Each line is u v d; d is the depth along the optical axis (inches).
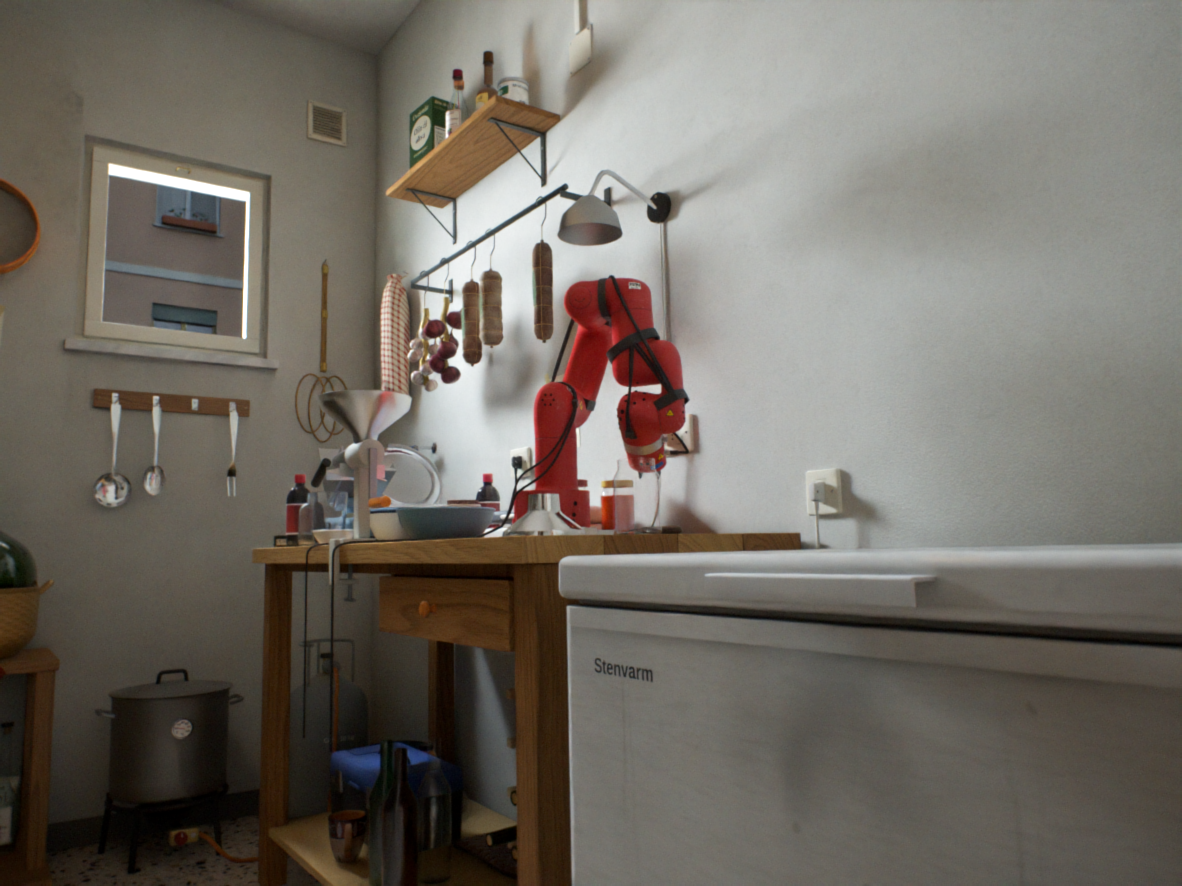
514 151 99.81
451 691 104.12
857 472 59.57
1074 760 24.53
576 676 44.49
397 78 131.63
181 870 95.90
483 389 104.10
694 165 75.04
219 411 118.98
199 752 99.46
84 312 112.32
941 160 55.56
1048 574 25.24
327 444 127.65
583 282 65.00
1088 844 24.11
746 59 70.51
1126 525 45.56
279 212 127.48
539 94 97.04
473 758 101.35
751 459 67.73
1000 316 51.80
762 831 33.79
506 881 74.81
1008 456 50.95
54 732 104.65
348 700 110.97
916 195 56.93
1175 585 22.57
